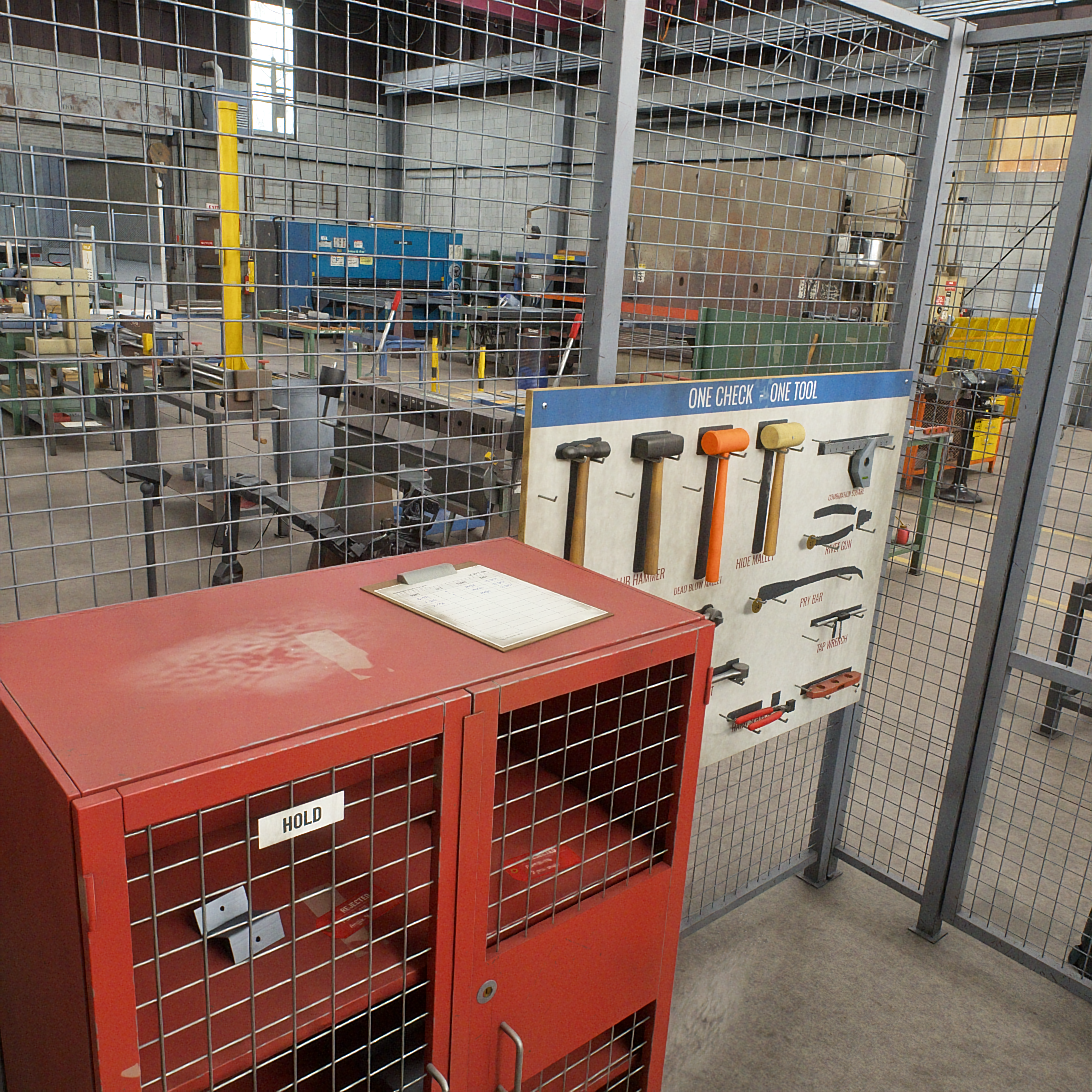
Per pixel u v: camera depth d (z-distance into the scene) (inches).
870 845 128.69
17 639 49.24
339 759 42.70
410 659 49.85
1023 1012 101.04
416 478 117.26
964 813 106.37
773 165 417.00
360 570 62.73
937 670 187.09
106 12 781.28
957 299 419.24
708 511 86.04
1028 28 90.54
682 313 465.69
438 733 46.07
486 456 154.26
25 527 238.09
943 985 104.15
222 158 452.18
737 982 102.68
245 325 783.06
